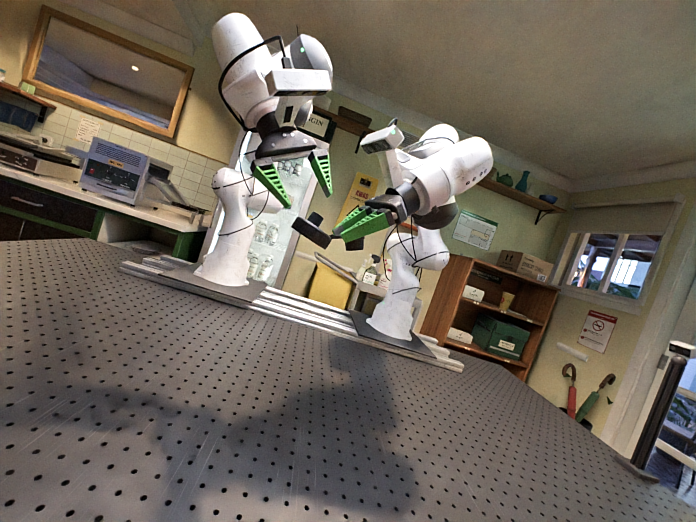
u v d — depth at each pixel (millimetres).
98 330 539
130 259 1002
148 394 426
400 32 1686
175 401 430
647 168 2177
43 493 268
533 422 803
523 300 2758
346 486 385
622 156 2143
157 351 536
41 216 1707
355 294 2031
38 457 296
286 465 386
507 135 2382
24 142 1770
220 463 356
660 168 2109
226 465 356
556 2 1237
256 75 389
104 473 302
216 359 575
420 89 2163
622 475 681
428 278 2738
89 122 2229
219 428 408
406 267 1074
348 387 643
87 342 495
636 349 1935
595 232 2443
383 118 2540
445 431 602
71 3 2140
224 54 446
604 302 2223
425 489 428
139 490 297
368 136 478
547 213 2737
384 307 1061
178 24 2057
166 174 2150
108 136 2258
